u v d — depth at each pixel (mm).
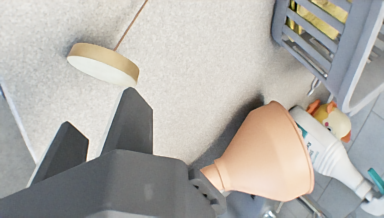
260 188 428
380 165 642
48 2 218
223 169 446
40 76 250
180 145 438
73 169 104
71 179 101
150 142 152
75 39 251
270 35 414
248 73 435
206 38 344
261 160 412
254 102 493
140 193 89
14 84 239
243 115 496
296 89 562
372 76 396
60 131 168
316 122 564
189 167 490
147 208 86
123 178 91
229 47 377
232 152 446
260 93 488
